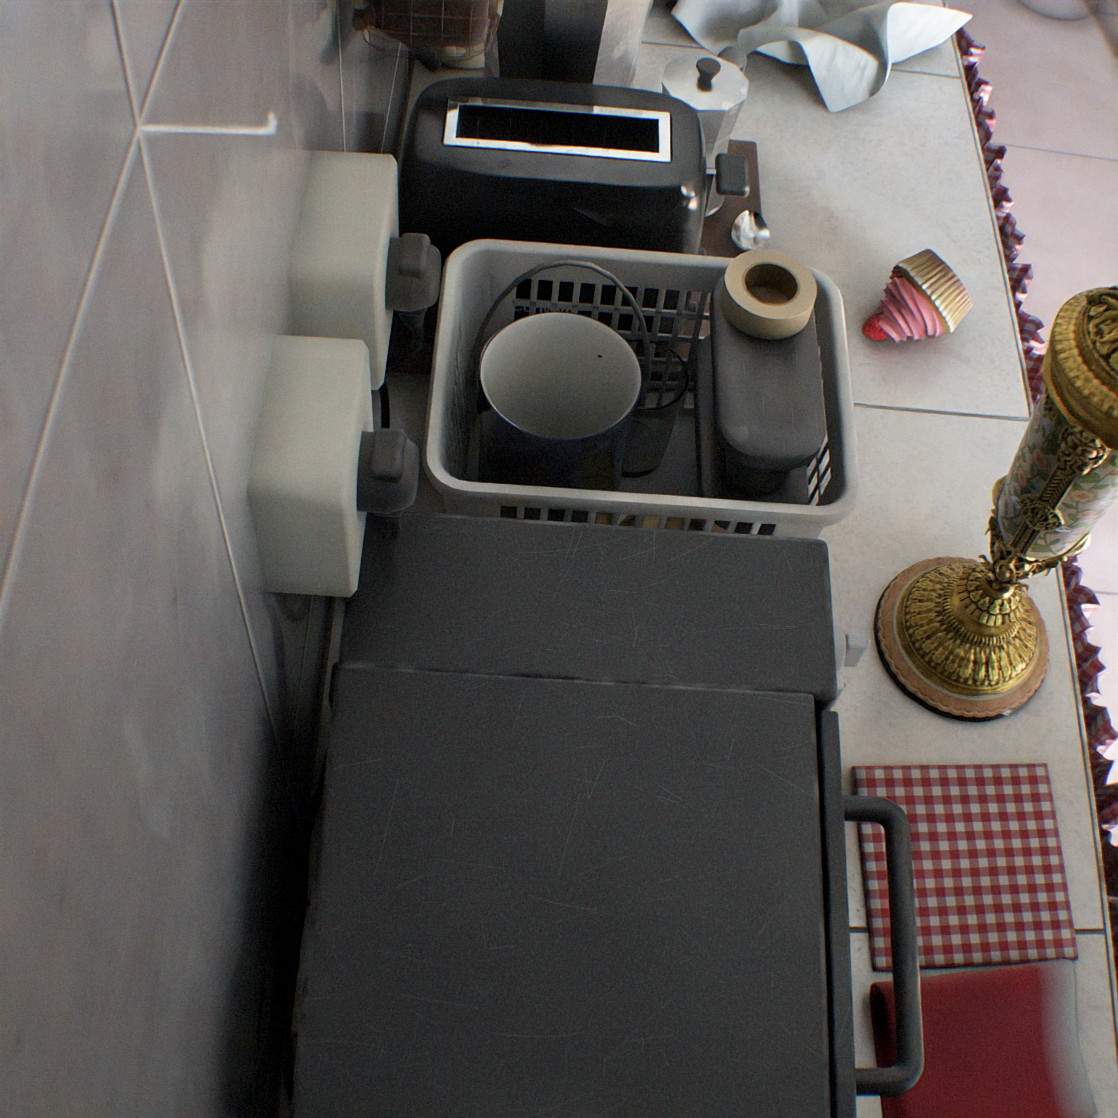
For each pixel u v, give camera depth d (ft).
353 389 2.033
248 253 1.803
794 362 2.736
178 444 1.497
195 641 1.653
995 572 2.820
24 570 1.013
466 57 3.862
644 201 2.892
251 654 2.056
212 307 1.612
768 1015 1.981
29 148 0.939
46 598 1.071
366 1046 1.911
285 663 2.409
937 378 3.469
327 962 1.968
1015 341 3.563
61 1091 1.136
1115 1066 2.613
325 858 2.049
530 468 2.684
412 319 2.407
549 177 2.857
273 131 1.894
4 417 0.946
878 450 3.337
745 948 2.031
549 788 2.137
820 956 2.033
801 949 2.036
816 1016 1.985
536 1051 1.929
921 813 2.852
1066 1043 2.604
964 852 2.814
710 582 2.346
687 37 4.071
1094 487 2.384
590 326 2.742
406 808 2.100
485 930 2.014
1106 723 3.196
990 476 3.327
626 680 2.242
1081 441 2.275
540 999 1.968
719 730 2.209
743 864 2.098
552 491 2.609
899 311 3.411
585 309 3.044
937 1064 2.560
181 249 1.432
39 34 0.927
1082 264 7.634
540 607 2.295
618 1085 1.912
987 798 2.880
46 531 1.061
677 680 2.248
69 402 1.096
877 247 3.684
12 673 0.997
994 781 2.901
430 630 2.257
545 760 2.160
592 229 2.952
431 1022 1.937
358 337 2.260
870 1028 2.627
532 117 2.978
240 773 2.011
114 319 1.206
